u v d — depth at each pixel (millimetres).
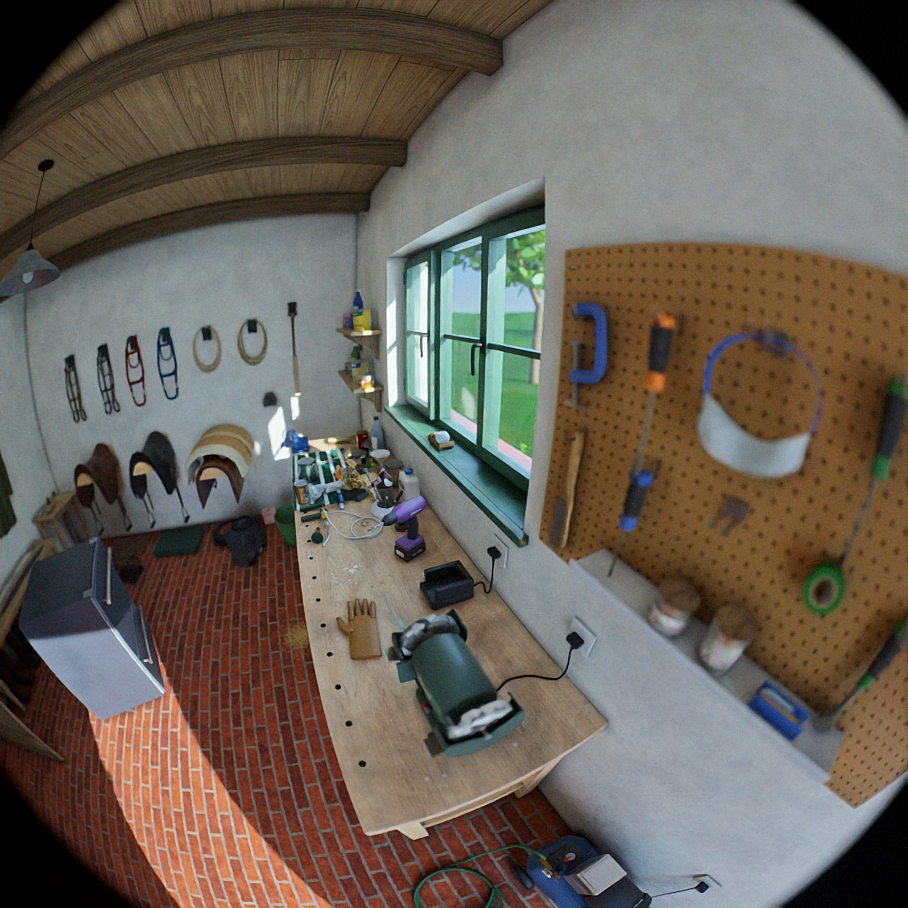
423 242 1409
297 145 1056
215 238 2003
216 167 931
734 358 343
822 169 132
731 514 372
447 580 1135
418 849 708
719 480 391
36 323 1236
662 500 490
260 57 425
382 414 2316
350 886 480
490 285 1073
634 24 212
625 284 484
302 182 1609
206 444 2048
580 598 735
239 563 2297
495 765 561
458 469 1295
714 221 321
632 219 449
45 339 1362
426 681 613
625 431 548
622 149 405
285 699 1359
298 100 746
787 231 226
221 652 1536
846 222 140
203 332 2174
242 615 1853
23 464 1251
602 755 650
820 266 193
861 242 131
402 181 1392
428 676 614
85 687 686
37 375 1397
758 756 255
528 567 930
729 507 373
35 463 1443
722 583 386
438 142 990
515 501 1082
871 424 174
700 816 307
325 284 2591
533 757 574
